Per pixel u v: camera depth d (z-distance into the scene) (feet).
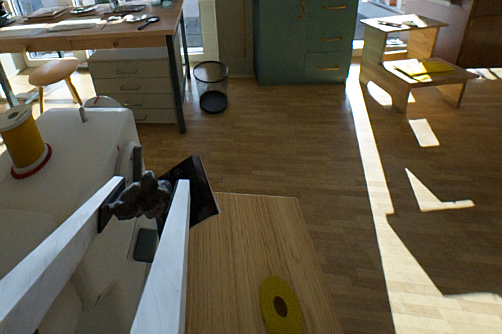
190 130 4.523
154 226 0.969
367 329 2.092
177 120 4.542
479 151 3.476
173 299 0.217
